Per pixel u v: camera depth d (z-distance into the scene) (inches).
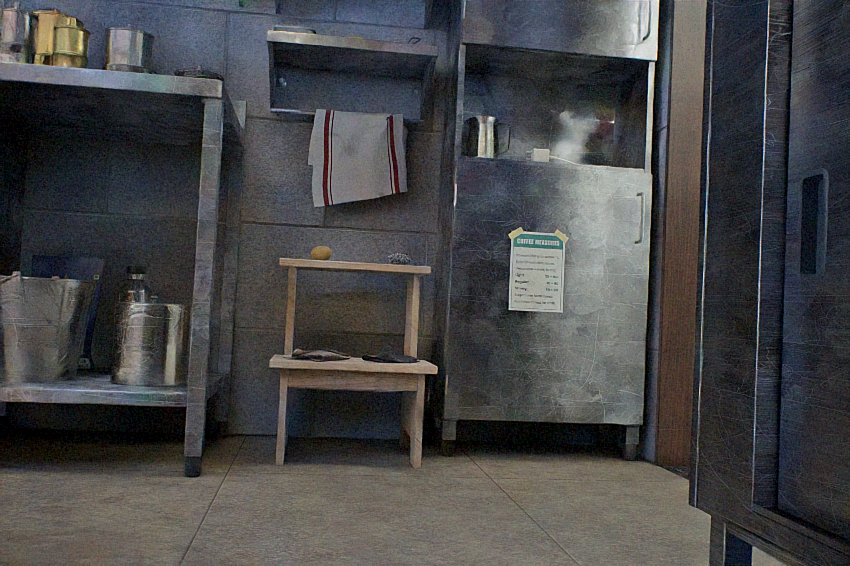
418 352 95.20
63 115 79.58
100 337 90.49
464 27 85.68
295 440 90.66
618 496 69.96
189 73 85.20
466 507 63.37
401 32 96.08
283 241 93.52
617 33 87.93
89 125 83.70
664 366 85.96
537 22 86.76
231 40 93.39
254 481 68.92
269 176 93.52
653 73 89.13
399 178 93.15
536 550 52.67
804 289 33.62
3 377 71.59
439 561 49.37
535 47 86.65
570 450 92.94
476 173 85.37
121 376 73.06
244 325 92.65
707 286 39.87
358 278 94.54
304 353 78.79
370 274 94.74
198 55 92.87
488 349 84.97
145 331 72.91
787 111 35.50
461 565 48.80
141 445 83.06
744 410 35.88
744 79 37.40
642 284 87.44
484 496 67.48
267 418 92.67
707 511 38.68
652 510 65.39
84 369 85.53
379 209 95.12
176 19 92.67
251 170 93.27
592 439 97.68
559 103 97.95
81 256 90.51
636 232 87.53
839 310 31.31
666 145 87.36
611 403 86.57
